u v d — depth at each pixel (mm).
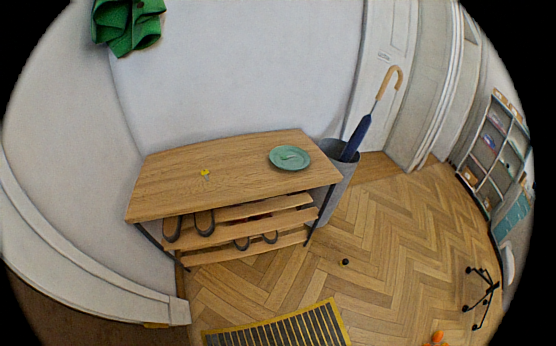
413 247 755
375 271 693
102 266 211
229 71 435
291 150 518
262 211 627
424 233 812
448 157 1536
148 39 248
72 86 134
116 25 133
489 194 744
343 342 468
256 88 503
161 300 401
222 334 514
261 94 524
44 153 95
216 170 461
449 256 642
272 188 417
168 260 611
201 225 545
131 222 346
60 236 117
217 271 720
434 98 707
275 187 419
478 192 977
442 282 535
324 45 416
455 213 900
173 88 417
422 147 1041
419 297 529
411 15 372
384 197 1048
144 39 244
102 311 157
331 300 619
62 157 150
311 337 505
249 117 579
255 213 621
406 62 750
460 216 867
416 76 780
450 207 955
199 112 509
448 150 1345
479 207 878
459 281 478
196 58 372
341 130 728
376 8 256
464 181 1137
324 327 532
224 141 569
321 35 385
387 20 486
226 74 440
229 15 292
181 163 486
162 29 259
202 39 331
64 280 97
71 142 174
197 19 275
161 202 379
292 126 655
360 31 366
